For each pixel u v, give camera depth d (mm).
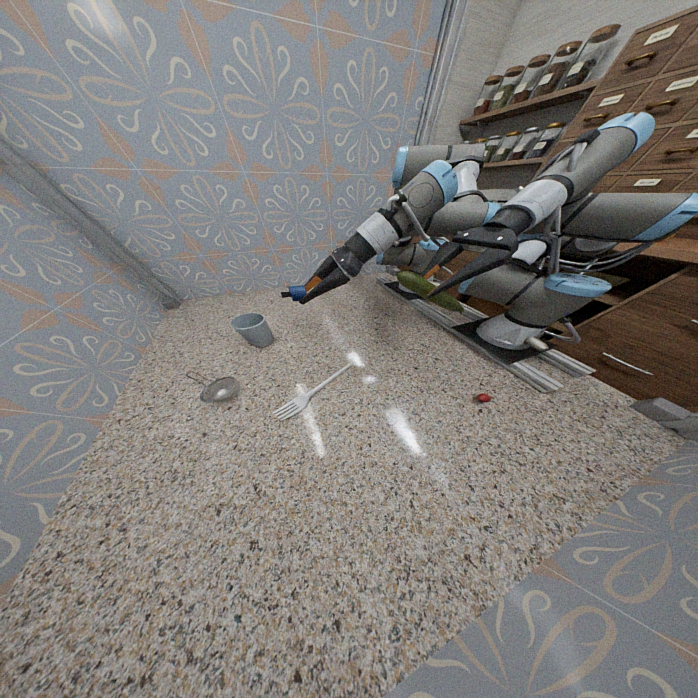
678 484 232
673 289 691
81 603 184
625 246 731
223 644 167
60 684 154
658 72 694
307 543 215
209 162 431
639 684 112
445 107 1294
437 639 169
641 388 852
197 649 166
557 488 255
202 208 494
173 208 475
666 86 691
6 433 226
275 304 661
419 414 338
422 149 342
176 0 284
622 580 162
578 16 912
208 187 465
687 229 769
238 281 701
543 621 157
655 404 321
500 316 430
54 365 294
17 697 150
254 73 357
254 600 185
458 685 140
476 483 259
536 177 252
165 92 343
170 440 303
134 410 344
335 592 189
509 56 1148
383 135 494
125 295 485
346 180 550
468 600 185
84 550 211
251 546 213
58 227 389
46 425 260
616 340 863
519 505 241
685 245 683
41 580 195
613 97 786
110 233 472
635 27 811
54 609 181
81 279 391
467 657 153
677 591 143
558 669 129
